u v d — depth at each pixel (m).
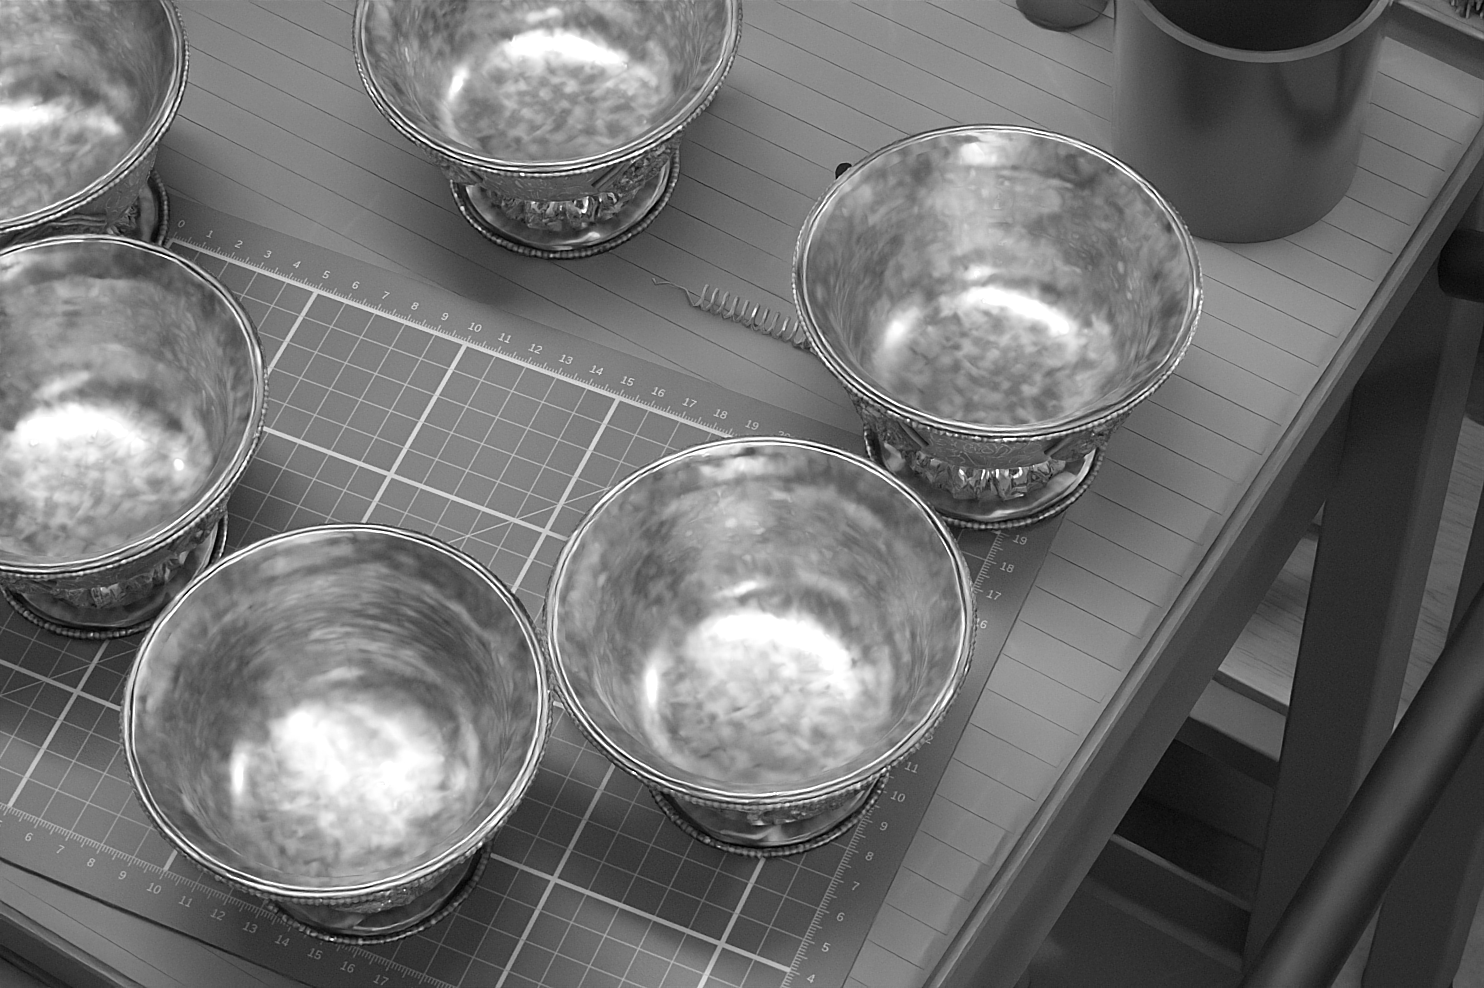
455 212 1.201
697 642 1.085
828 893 1.073
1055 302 1.141
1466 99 1.213
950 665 1.027
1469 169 1.182
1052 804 1.073
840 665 1.081
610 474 1.147
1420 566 1.443
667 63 1.188
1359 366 1.164
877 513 1.059
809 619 1.087
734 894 1.074
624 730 1.028
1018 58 1.227
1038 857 1.077
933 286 1.143
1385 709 1.530
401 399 1.163
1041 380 1.130
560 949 1.066
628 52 1.196
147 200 1.200
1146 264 1.108
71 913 1.079
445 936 1.069
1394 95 1.215
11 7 1.178
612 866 1.079
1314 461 1.333
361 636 1.074
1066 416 1.069
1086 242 1.129
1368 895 1.070
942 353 1.135
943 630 1.038
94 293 1.113
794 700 1.076
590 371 1.166
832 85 1.223
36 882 1.084
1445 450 1.374
